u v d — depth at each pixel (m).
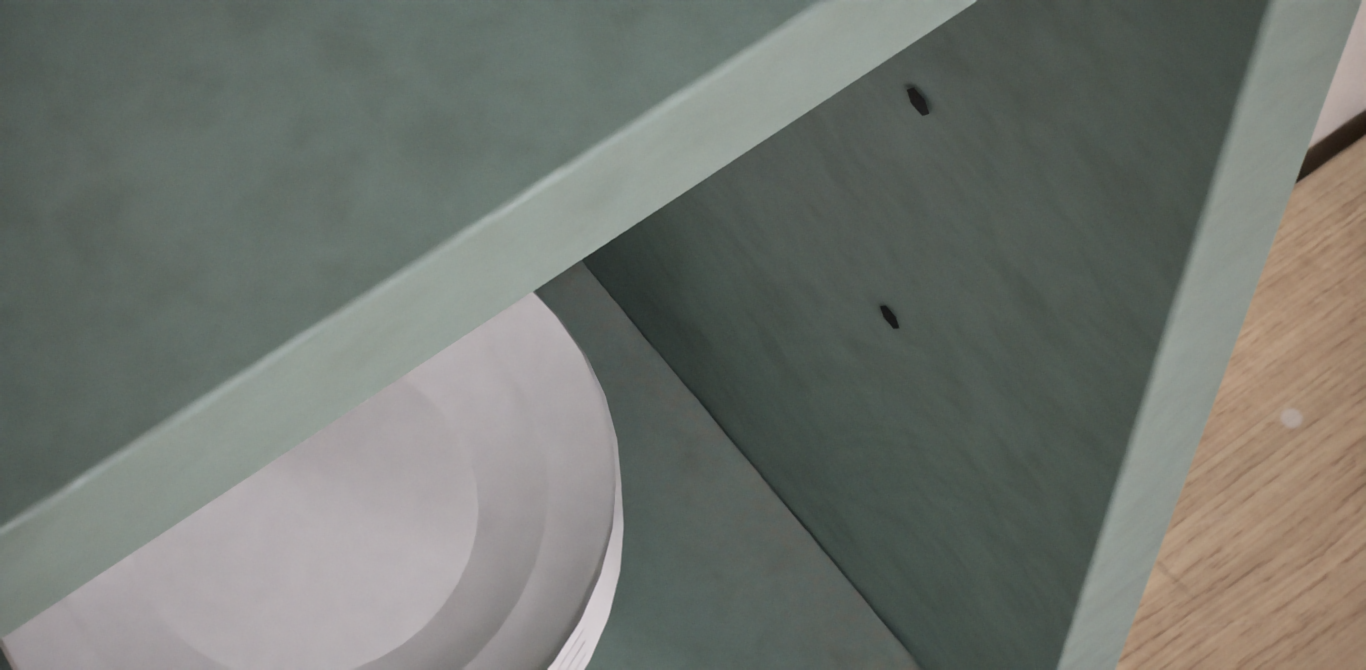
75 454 0.237
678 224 0.512
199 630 0.515
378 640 0.513
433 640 0.511
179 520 0.253
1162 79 0.327
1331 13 0.312
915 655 0.536
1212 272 0.357
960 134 0.384
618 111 0.253
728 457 0.557
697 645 0.538
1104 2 0.329
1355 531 1.228
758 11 0.258
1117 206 0.356
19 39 0.258
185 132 0.253
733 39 0.257
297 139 0.252
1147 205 0.349
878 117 0.405
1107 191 0.356
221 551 0.522
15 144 0.252
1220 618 1.209
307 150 0.252
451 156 0.251
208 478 0.250
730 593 0.543
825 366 0.487
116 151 0.252
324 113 0.254
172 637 0.513
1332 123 1.336
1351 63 1.287
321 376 0.249
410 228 0.248
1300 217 1.305
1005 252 0.394
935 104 0.386
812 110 0.426
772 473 0.549
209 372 0.241
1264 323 1.278
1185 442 0.412
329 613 0.516
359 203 0.249
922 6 0.272
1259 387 1.262
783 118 0.271
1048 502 0.433
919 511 0.487
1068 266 0.378
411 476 0.529
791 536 0.549
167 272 0.246
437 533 0.523
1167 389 0.384
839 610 0.541
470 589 0.516
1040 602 0.461
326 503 0.527
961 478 0.460
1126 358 0.379
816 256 0.460
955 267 0.412
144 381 0.241
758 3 0.259
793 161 0.444
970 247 0.403
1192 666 1.199
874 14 0.267
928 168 0.400
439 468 0.530
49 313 0.244
